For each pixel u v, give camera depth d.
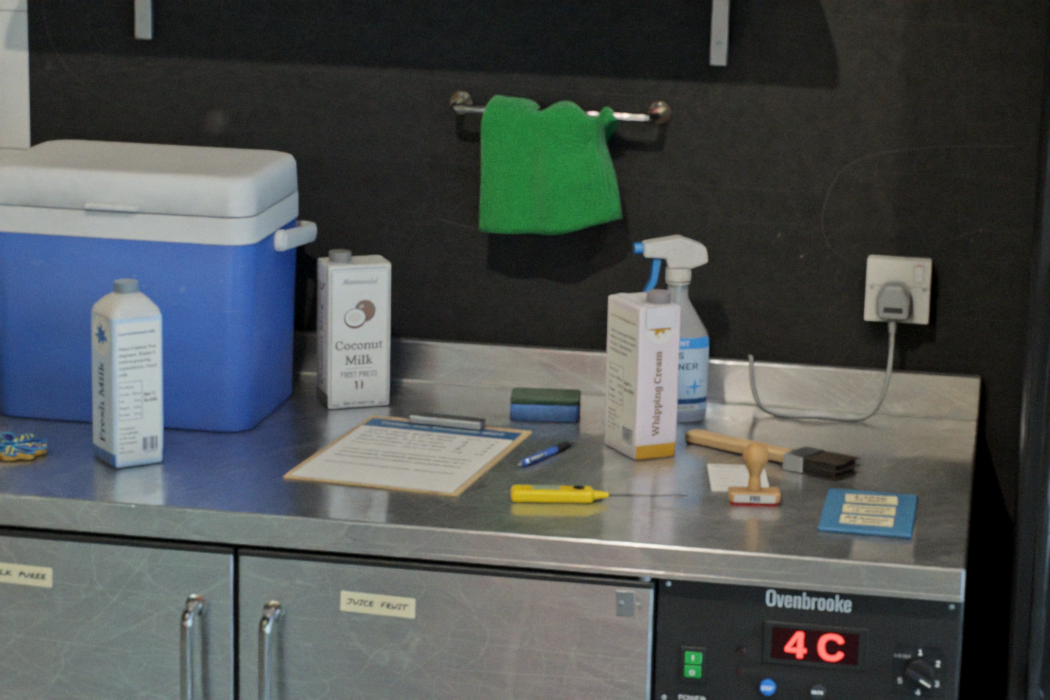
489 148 3.613
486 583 3.083
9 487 3.202
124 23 3.759
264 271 3.477
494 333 3.756
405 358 3.758
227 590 3.148
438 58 3.683
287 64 3.727
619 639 3.067
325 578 3.121
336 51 3.709
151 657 3.186
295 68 3.726
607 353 3.424
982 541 3.688
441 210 3.731
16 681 3.228
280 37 3.720
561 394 3.581
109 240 3.434
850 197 3.617
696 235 3.669
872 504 3.193
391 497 3.197
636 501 3.204
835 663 3.036
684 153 3.647
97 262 3.444
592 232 3.697
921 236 3.610
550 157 3.583
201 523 3.135
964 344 3.632
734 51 3.603
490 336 3.759
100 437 3.311
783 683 3.057
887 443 3.493
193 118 3.771
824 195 3.623
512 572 3.074
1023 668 3.029
